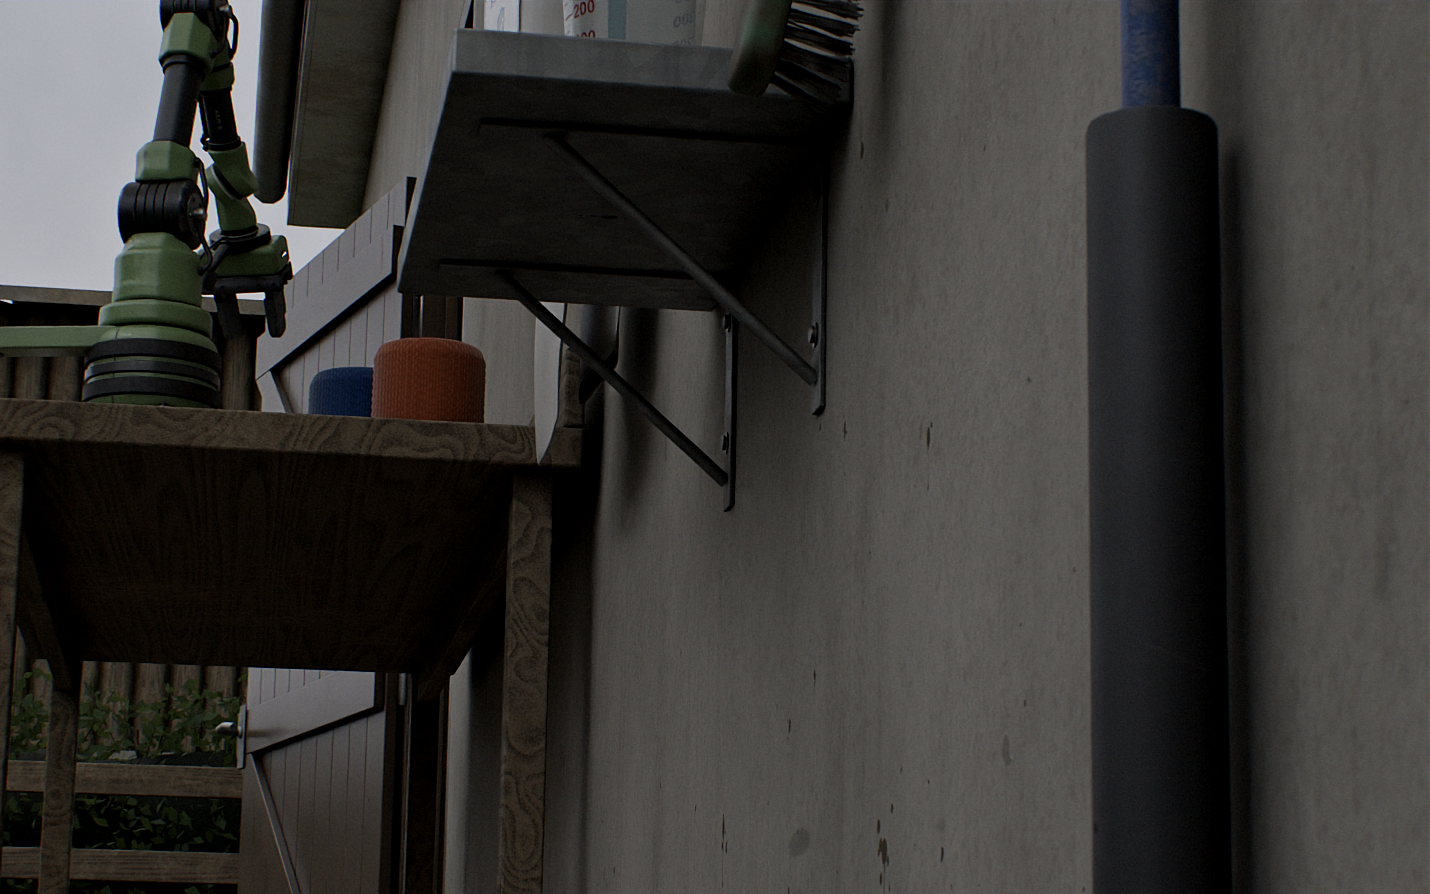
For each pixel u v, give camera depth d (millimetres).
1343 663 961
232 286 3426
